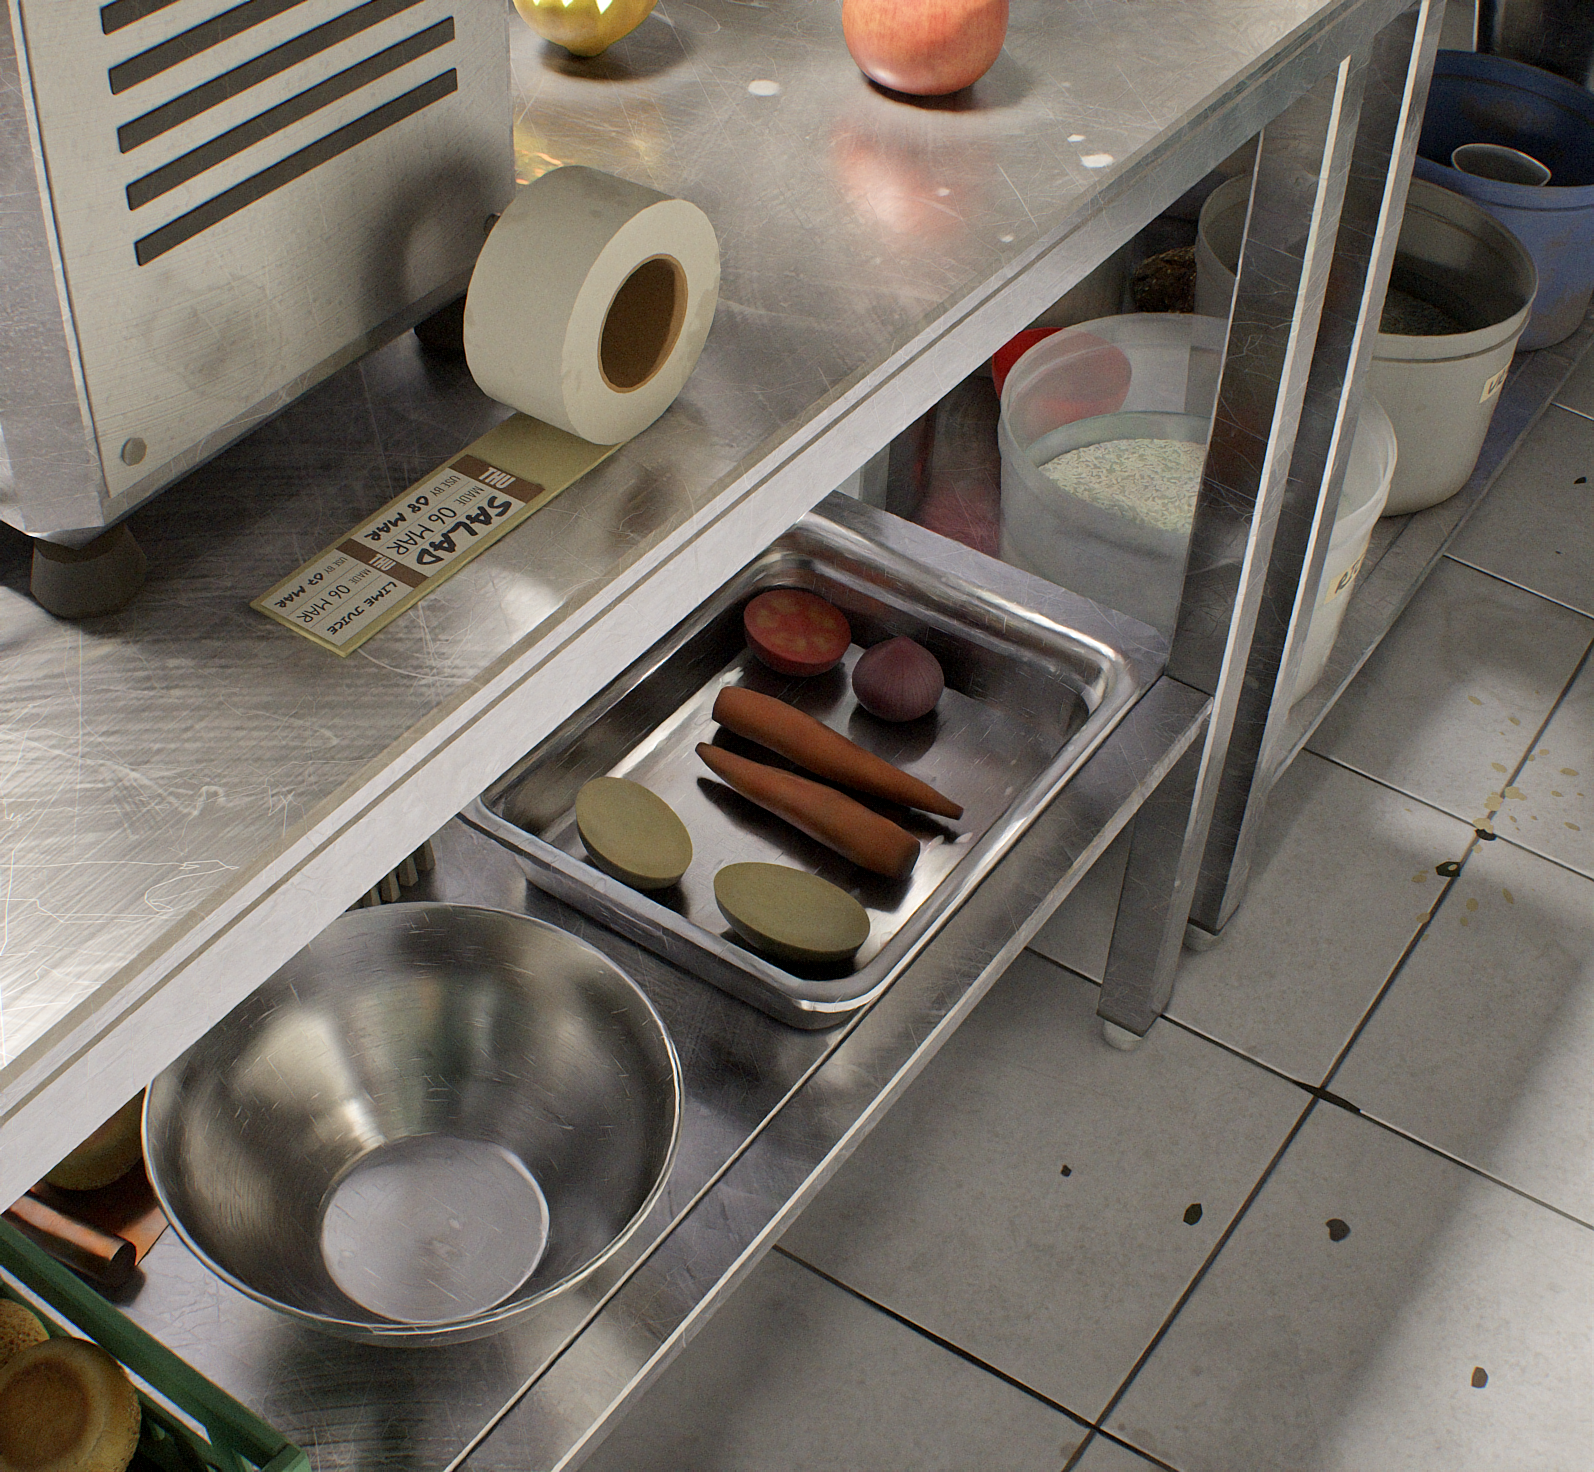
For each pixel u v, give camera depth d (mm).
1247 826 1525
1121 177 781
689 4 875
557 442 634
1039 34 864
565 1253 975
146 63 489
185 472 572
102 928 489
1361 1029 1577
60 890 497
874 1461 1303
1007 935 1155
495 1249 992
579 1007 1015
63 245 494
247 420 580
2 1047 461
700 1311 978
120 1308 958
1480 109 2090
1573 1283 1405
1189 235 2122
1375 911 1665
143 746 535
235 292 553
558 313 587
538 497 614
